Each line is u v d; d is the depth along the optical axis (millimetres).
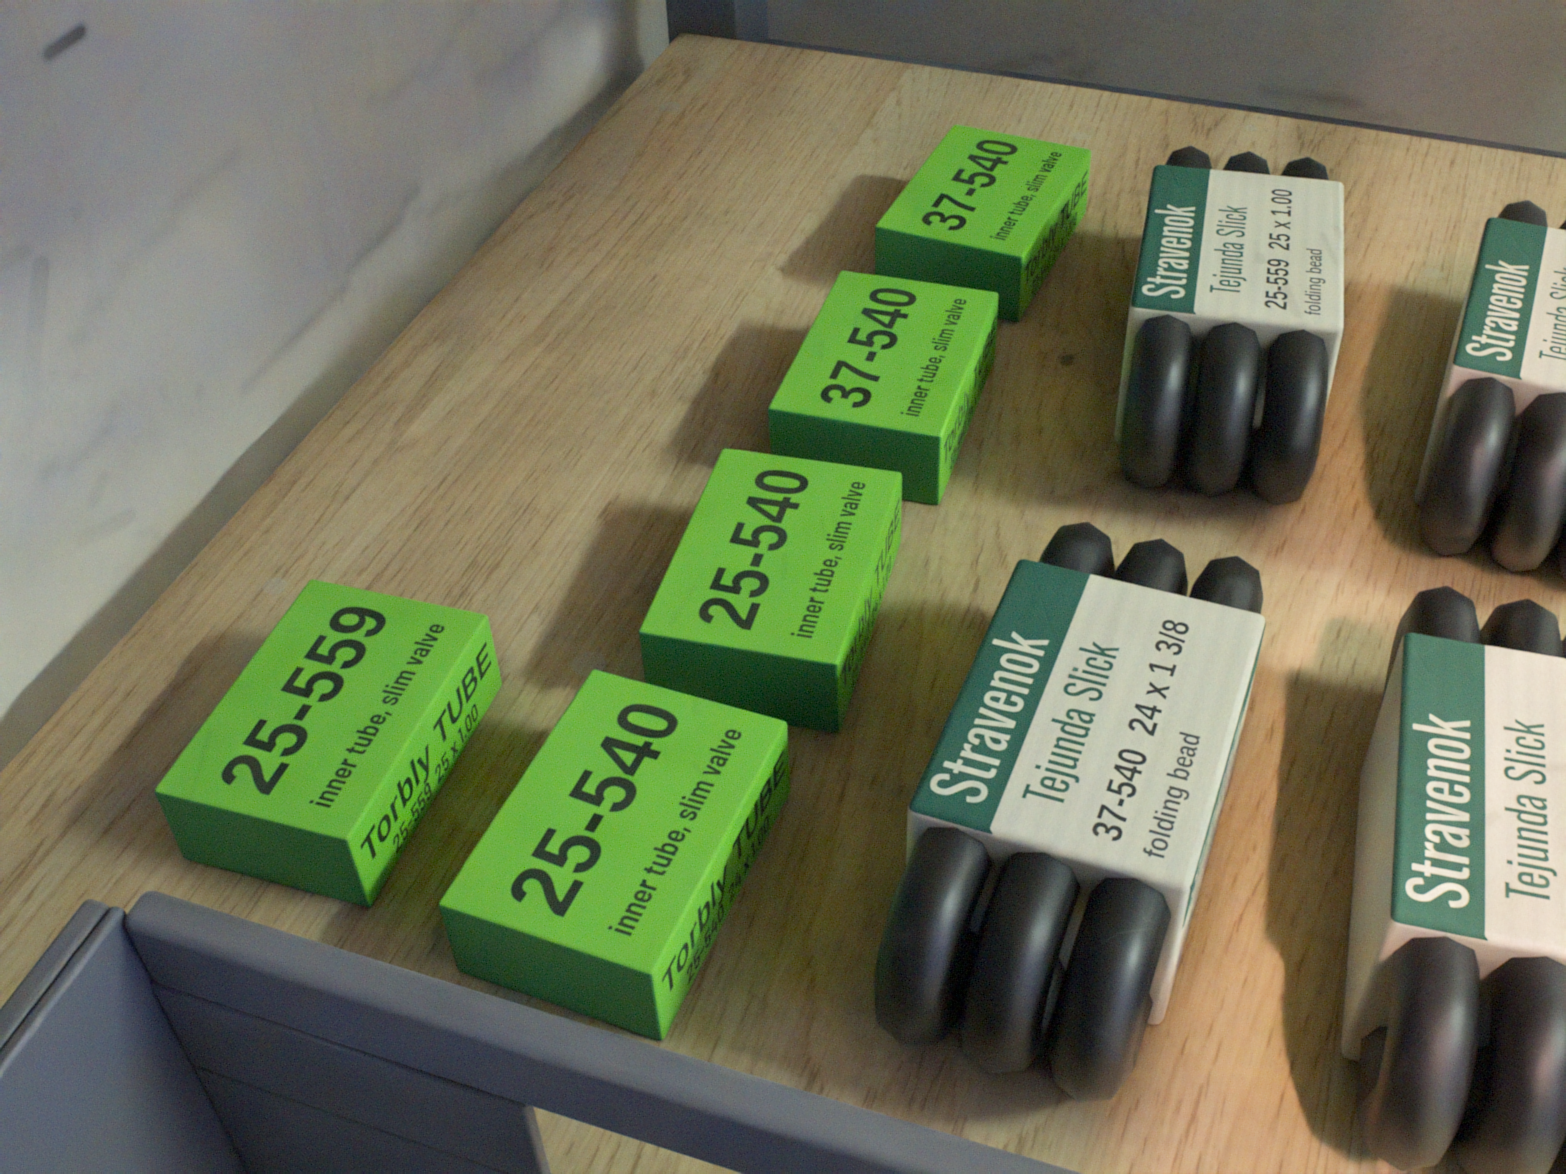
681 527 719
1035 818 504
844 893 577
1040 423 763
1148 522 711
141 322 742
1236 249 727
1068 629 561
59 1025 358
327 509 735
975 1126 511
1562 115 1036
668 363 806
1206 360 684
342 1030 367
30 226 666
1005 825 502
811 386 725
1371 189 902
